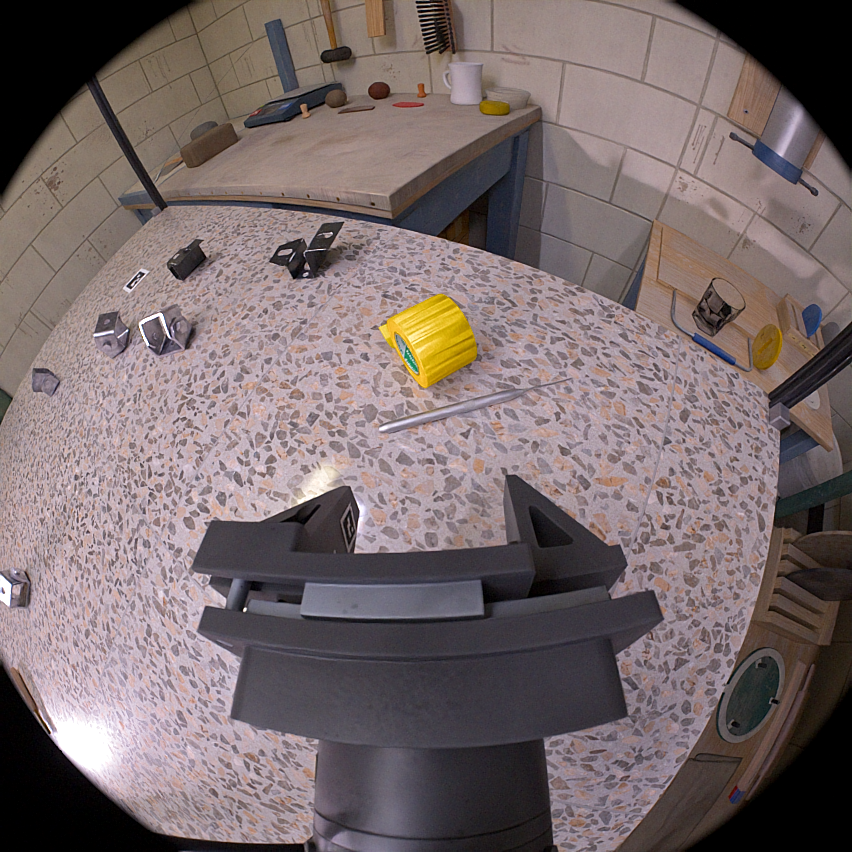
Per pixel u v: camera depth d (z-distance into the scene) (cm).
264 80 75.9
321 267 32.9
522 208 95.2
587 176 73.0
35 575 19.7
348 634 5.7
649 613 5.2
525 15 36.3
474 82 53.2
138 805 9.4
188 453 25.0
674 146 49.9
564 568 8.9
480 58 53.1
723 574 18.0
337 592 6.7
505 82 57.7
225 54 62.4
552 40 40.6
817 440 43.2
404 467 23.4
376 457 23.8
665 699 14.9
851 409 58.2
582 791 12.6
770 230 48.4
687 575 18.5
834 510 71.0
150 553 21.4
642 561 19.4
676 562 19.0
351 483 23.2
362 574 6.8
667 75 34.4
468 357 23.2
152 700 15.8
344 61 64.2
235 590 6.9
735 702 45.7
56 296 73.8
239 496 23.2
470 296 29.4
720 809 28.1
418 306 22.2
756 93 22.2
